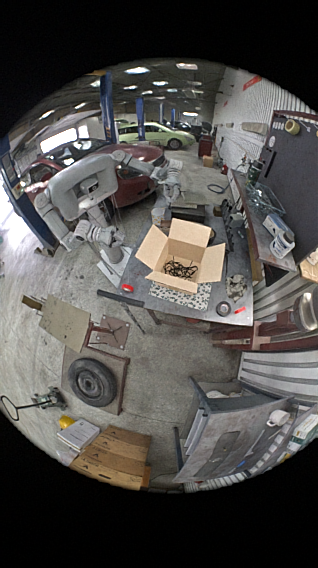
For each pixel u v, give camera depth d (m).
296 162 0.283
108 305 1.394
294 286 0.698
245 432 0.257
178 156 3.728
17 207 0.812
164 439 0.691
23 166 2.099
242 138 1.598
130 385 1.024
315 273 0.385
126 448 0.416
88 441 0.372
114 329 1.275
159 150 1.583
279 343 0.393
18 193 0.664
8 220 2.731
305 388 0.274
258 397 0.505
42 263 1.623
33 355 0.967
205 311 0.605
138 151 1.359
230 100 1.495
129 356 1.167
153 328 1.308
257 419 0.290
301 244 0.369
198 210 0.826
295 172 0.320
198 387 0.756
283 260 0.410
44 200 0.426
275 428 0.212
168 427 0.790
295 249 0.408
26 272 1.536
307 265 0.401
